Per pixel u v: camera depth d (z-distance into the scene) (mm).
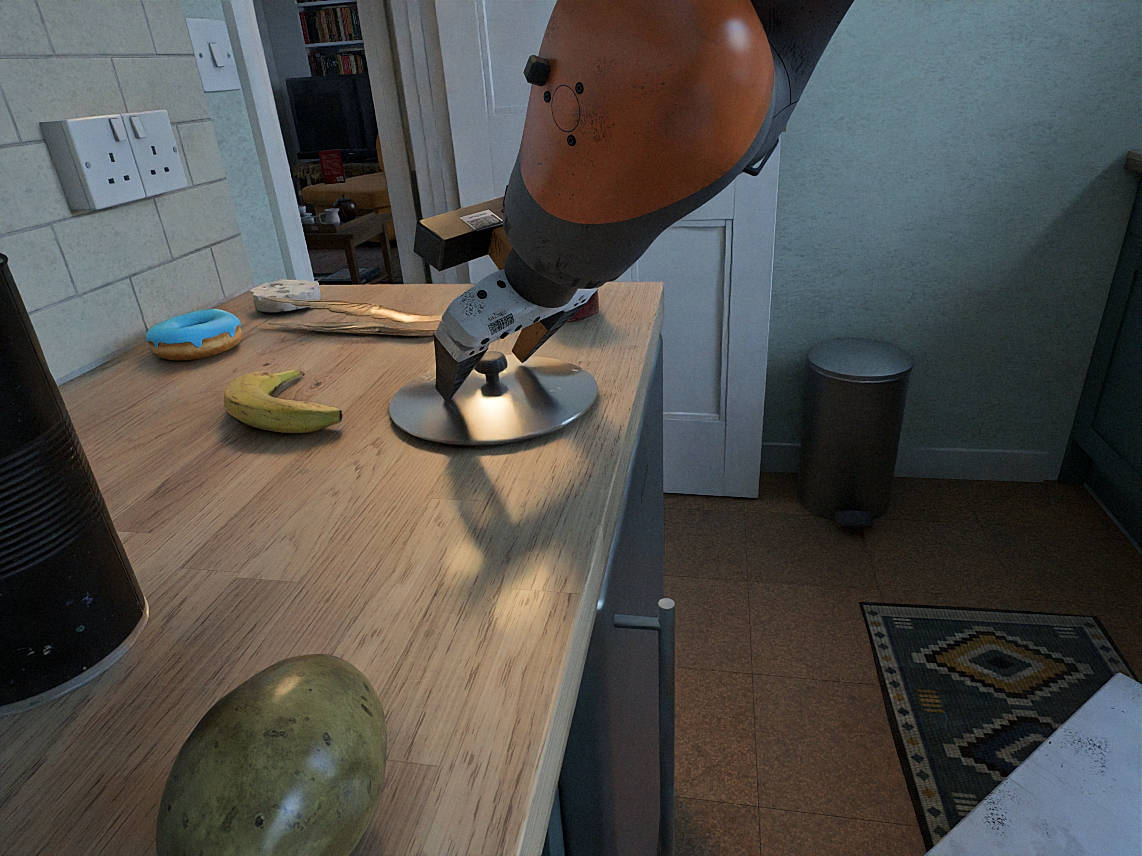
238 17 994
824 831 1202
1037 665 1482
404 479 526
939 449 2108
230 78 994
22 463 321
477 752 312
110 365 786
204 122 944
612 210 418
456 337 510
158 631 394
